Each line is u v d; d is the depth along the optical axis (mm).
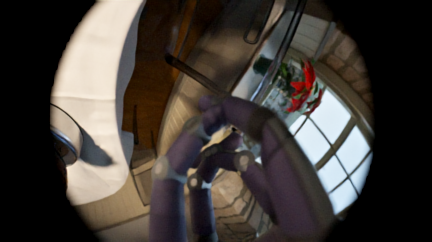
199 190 66
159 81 698
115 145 101
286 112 398
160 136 1081
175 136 814
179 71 764
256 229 302
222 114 64
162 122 1016
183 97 729
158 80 684
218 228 518
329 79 230
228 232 438
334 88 217
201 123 61
